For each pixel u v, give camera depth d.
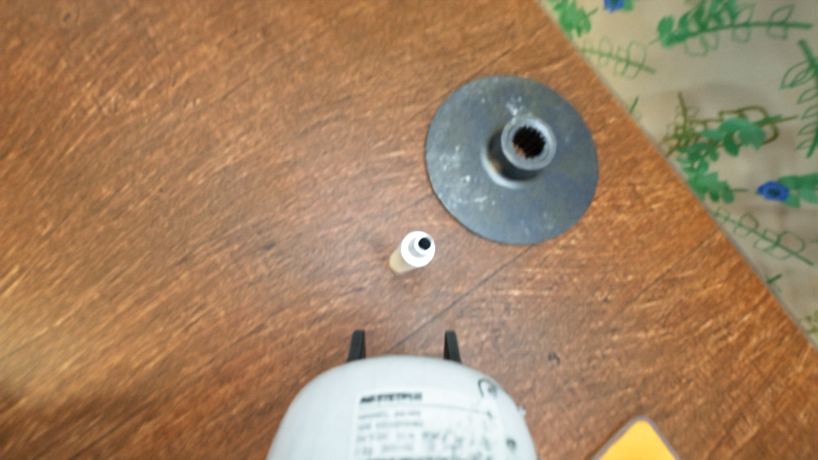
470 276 0.270
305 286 0.255
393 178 0.279
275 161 0.272
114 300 0.240
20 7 0.275
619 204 0.296
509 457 0.073
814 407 0.278
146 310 0.241
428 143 0.279
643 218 0.296
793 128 0.220
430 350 0.256
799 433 0.273
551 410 0.256
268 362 0.243
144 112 0.269
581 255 0.283
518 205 0.277
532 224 0.275
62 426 0.222
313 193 0.270
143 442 0.225
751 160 0.251
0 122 0.256
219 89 0.279
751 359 0.281
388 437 0.071
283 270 0.256
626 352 0.271
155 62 0.278
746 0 0.205
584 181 0.287
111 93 0.269
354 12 0.307
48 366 0.228
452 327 0.261
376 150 0.283
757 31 0.208
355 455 0.068
